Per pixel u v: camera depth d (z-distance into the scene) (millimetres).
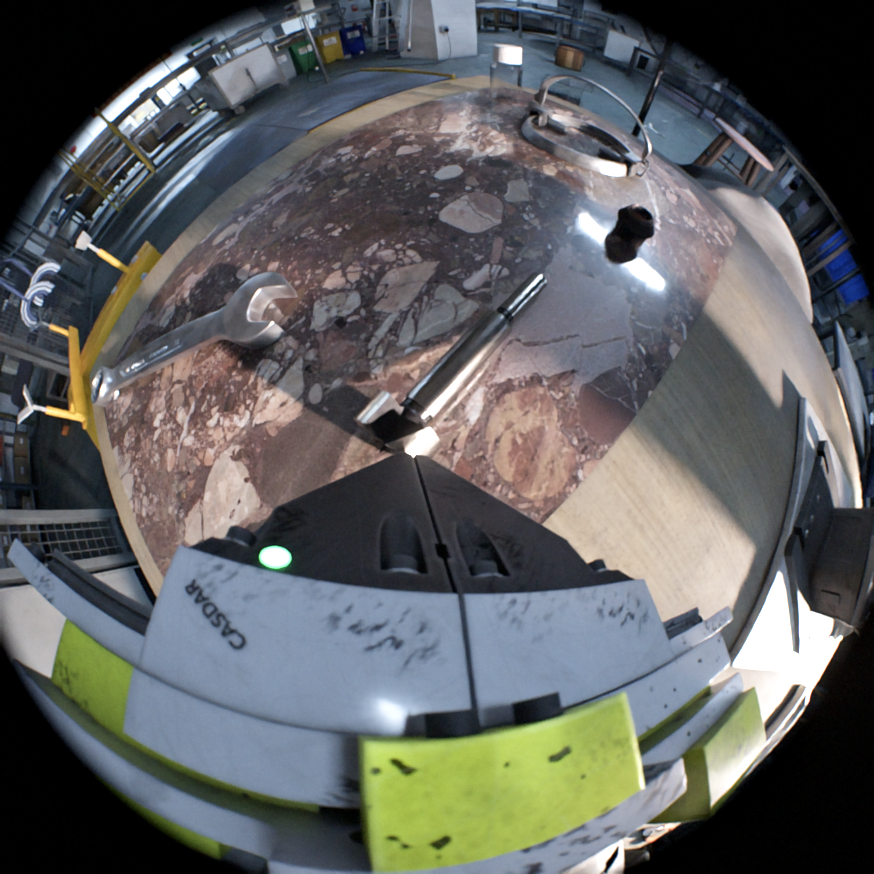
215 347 158
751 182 284
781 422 116
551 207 148
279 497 143
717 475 122
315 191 168
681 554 120
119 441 164
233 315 142
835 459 87
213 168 1107
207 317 149
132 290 424
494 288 144
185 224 1040
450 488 81
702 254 135
